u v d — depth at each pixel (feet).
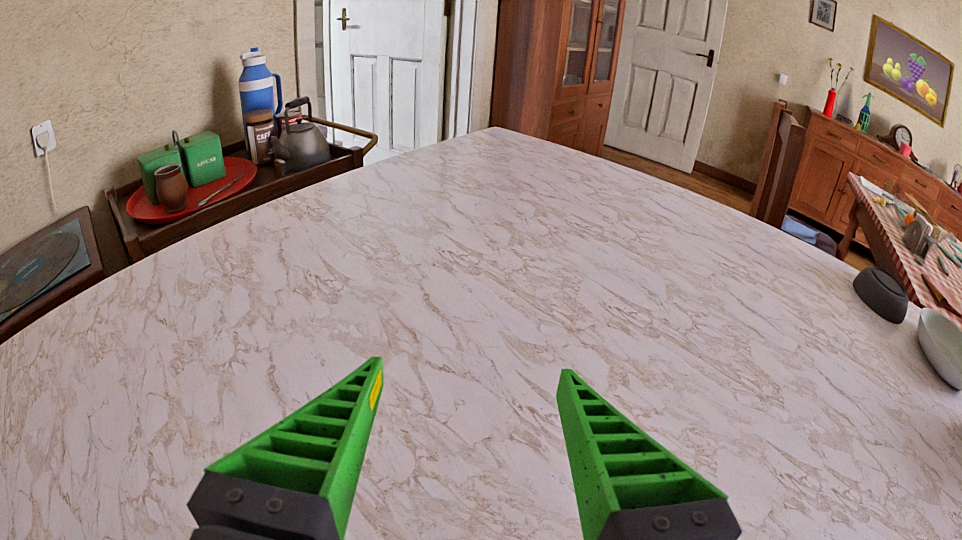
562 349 1.260
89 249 1.976
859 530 0.661
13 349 0.925
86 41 1.988
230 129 3.631
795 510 0.769
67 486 0.635
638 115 10.772
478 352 1.231
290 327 1.252
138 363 1.037
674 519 0.280
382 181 2.196
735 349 1.283
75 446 0.740
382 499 0.834
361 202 1.980
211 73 3.179
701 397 1.111
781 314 1.459
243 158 3.173
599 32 6.457
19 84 1.585
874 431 0.933
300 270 1.501
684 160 10.483
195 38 2.863
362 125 8.040
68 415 0.810
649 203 2.218
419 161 2.466
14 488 0.533
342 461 0.333
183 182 2.460
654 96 10.199
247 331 1.217
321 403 0.408
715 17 8.065
